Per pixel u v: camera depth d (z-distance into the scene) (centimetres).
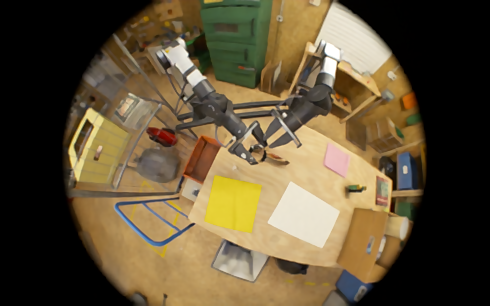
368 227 35.3
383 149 139.5
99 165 37.6
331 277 99.1
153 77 210.6
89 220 113.3
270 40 124.6
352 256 34.9
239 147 34.5
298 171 57.8
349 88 130.5
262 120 65.7
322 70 23.0
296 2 59.0
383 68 67.1
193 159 120.9
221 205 53.7
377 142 138.1
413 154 78.1
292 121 29.5
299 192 54.9
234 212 52.1
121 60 166.1
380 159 128.3
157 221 127.1
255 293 99.7
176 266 109.6
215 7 64.5
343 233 47.3
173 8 84.9
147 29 122.5
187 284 101.5
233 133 34.3
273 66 170.3
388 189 52.1
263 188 55.8
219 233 50.0
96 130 32.2
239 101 175.6
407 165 73.6
